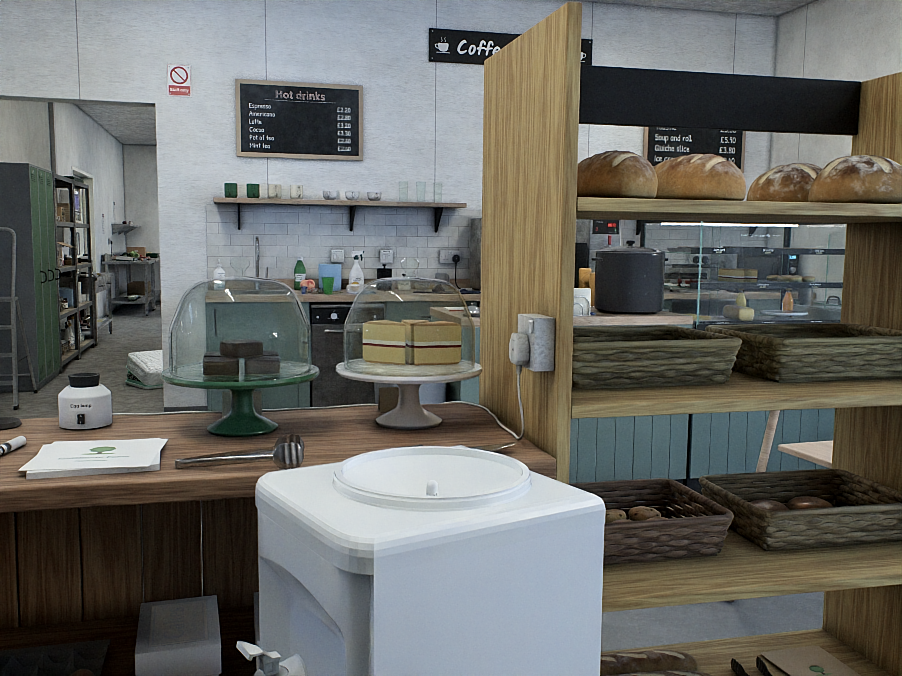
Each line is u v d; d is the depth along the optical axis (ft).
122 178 53.072
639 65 20.933
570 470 13.433
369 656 2.826
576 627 3.275
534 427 5.038
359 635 2.823
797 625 9.420
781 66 21.544
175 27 18.341
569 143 4.526
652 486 6.282
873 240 6.471
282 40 18.887
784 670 6.354
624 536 5.348
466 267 20.425
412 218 19.984
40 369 23.102
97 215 43.013
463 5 19.750
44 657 4.871
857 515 5.722
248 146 18.887
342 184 19.540
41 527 5.478
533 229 4.999
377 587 2.782
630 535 5.364
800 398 5.037
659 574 5.267
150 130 46.348
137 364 23.648
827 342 5.497
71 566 5.548
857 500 6.414
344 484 3.238
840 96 6.543
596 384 5.232
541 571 3.152
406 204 19.142
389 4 19.351
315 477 3.479
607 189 5.015
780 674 6.345
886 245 6.345
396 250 19.977
